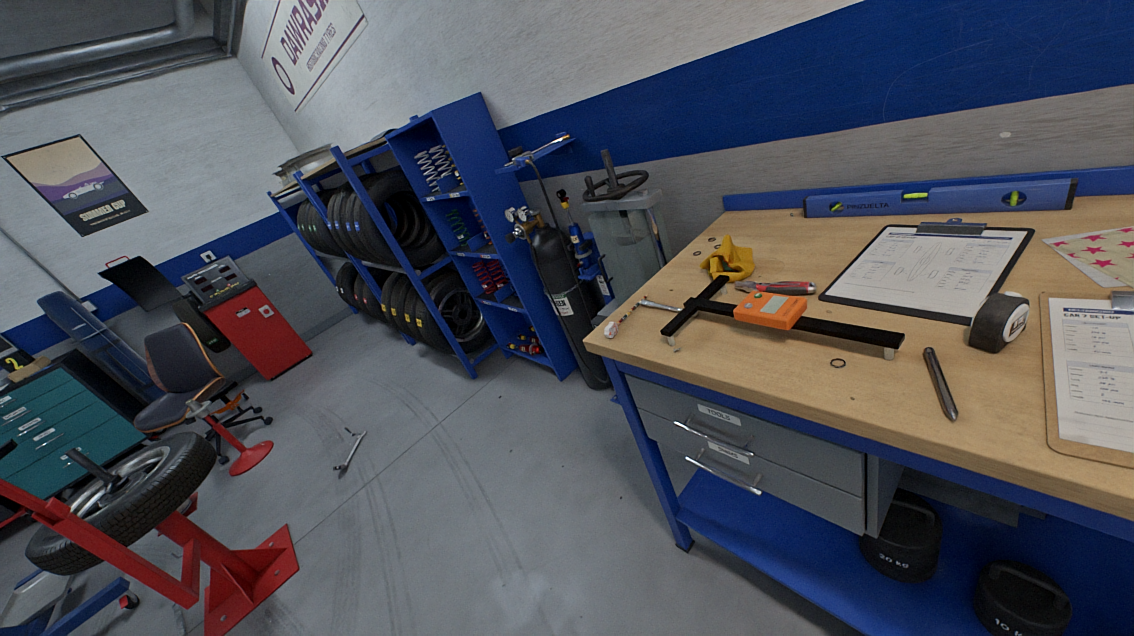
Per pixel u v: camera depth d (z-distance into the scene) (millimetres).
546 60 1452
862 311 722
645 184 1468
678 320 823
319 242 3321
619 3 1161
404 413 2699
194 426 3799
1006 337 550
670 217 1476
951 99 821
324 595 1732
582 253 1659
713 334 815
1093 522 450
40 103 3267
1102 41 665
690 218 1419
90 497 1633
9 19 3115
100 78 3445
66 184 3413
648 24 1140
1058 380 502
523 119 1708
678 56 1134
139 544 2528
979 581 825
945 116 841
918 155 905
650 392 936
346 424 2847
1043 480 439
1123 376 480
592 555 1467
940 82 818
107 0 3406
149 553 2415
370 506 2082
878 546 927
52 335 3491
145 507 1467
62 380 3176
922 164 910
